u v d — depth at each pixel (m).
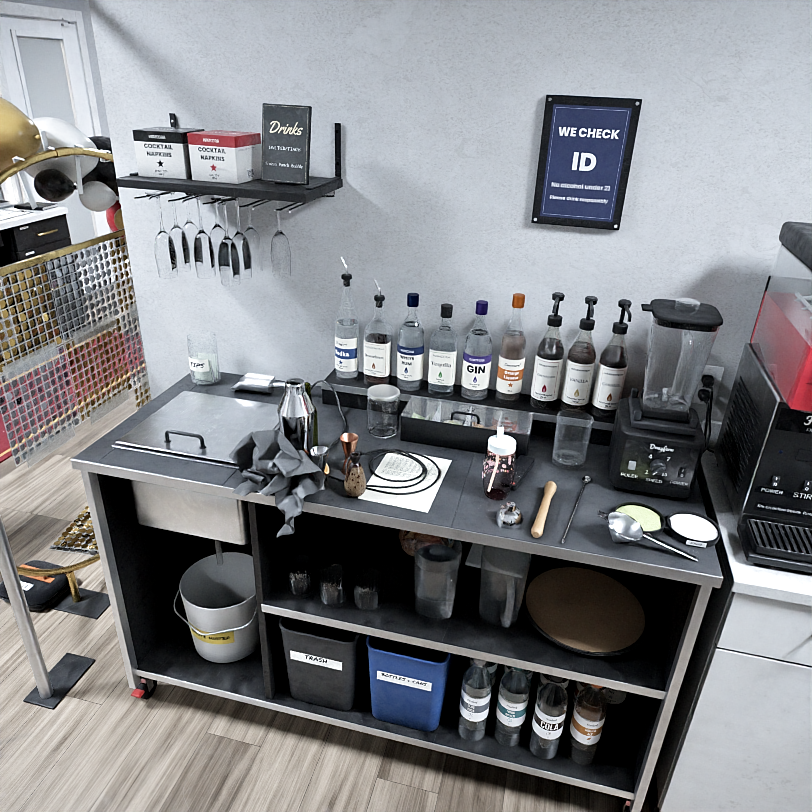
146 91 1.805
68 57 5.074
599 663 1.601
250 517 1.626
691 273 1.669
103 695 2.095
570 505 1.532
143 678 2.045
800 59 1.426
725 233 1.610
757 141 1.511
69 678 2.138
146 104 1.821
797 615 1.361
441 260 1.811
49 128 2.211
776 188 1.542
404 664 1.729
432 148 1.689
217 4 1.664
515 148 1.641
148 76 1.786
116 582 1.836
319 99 1.704
